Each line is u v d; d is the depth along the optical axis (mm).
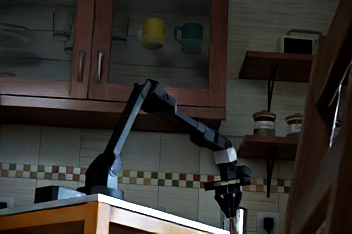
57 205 1904
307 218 742
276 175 3202
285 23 3405
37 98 2906
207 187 2581
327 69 847
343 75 837
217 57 2988
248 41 3372
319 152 915
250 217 3148
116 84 2941
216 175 3192
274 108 3292
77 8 3020
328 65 844
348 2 768
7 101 2897
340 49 782
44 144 3190
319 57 949
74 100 2911
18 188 3133
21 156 3171
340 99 3319
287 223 892
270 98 3250
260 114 3100
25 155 3173
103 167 2164
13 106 2896
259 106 3291
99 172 2170
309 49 3217
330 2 3444
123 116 2294
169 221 2001
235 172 2575
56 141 3196
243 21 3398
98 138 3209
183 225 2040
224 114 2926
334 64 815
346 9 774
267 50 3365
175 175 3180
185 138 3227
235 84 3314
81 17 3006
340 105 3311
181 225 2041
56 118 3132
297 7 3429
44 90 2916
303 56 3110
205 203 3155
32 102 2901
